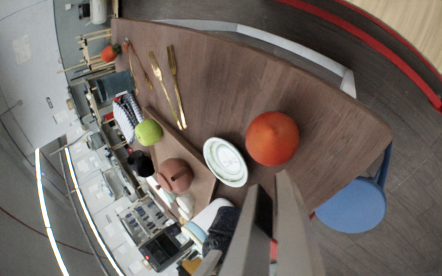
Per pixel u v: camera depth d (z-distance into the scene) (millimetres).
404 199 534
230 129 254
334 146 151
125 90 446
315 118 154
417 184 456
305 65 733
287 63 154
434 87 280
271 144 131
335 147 150
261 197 93
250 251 60
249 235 67
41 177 2248
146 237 2871
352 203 422
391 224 623
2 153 1110
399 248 571
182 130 340
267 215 86
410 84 381
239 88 207
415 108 396
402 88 421
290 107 170
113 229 2955
